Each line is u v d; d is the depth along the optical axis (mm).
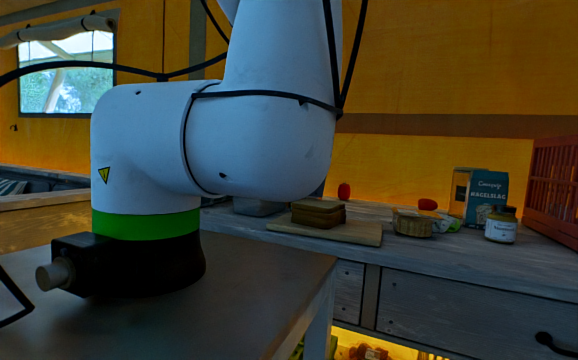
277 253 513
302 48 261
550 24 1008
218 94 277
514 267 542
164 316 303
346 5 1275
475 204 834
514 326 520
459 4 1110
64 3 2037
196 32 1611
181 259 368
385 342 1330
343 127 1315
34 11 2185
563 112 1015
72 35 1959
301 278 417
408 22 1184
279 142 257
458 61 1126
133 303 324
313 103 264
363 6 287
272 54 259
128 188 330
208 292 360
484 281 516
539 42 1024
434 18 1146
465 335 552
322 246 632
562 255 633
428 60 1165
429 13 1152
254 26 267
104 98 343
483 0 1079
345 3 1276
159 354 247
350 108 1296
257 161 264
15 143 2425
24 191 1900
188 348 257
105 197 335
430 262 550
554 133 1031
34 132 2304
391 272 598
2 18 2366
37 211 1099
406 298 590
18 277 365
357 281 628
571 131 1009
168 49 1702
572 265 571
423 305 578
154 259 354
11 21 2317
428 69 1167
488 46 1084
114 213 337
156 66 1749
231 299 346
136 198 332
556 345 497
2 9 2282
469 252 618
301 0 264
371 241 615
